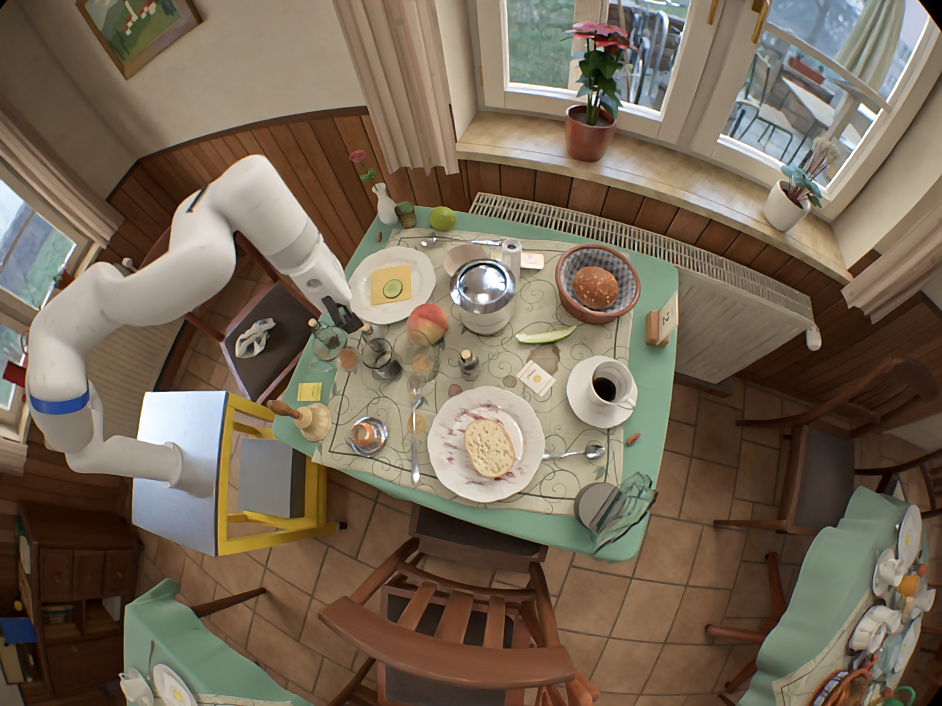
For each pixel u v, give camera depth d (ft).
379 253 2.501
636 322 2.137
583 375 2.009
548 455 1.889
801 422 2.529
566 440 1.919
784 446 3.672
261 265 3.595
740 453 3.795
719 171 2.165
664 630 3.070
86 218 2.779
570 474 1.844
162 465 1.903
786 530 2.131
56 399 0.594
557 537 1.722
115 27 0.980
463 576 3.748
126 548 3.596
